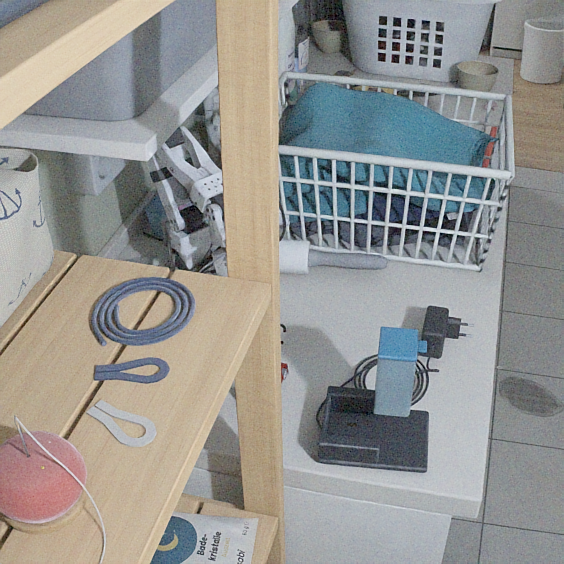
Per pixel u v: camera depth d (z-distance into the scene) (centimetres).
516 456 211.0
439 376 105.2
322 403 99.8
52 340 62.8
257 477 86.6
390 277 123.5
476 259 127.7
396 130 130.0
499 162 126.9
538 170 350.4
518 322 259.7
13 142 73.1
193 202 110.9
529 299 270.4
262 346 75.1
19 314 65.3
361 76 193.3
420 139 132.2
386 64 191.8
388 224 122.0
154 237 129.7
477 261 126.2
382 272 124.5
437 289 121.3
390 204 124.8
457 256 128.2
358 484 90.5
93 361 61.0
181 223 107.8
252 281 70.6
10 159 65.8
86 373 59.8
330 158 115.4
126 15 34.3
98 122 74.1
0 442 53.3
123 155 71.4
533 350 248.1
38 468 46.3
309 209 124.2
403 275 124.0
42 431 49.2
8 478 45.5
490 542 187.2
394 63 191.2
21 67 26.8
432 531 92.9
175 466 52.7
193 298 67.6
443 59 187.6
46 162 101.4
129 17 34.6
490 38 488.3
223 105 61.5
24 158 65.5
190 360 61.7
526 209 321.1
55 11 32.3
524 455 211.3
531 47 429.9
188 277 70.7
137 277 70.4
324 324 113.4
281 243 120.9
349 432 94.7
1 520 47.7
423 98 183.1
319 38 202.8
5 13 29.5
